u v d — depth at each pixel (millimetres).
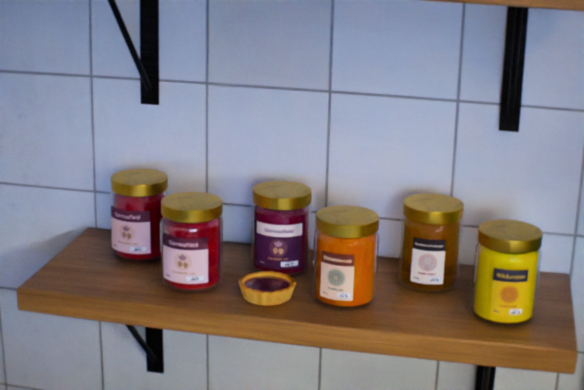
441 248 1161
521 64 1184
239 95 1274
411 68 1220
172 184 1327
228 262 1259
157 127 1309
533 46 1182
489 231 1094
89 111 1323
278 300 1139
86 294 1155
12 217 1393
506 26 1176
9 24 1312
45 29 1303
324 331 1098
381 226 1285
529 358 1058
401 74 1225
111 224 1252
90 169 1346
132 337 1406
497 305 1090
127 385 1430
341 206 1162
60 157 1351
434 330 1088
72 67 1310
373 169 1265
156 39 1268
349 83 1241
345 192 1281
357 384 1355
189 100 1290
